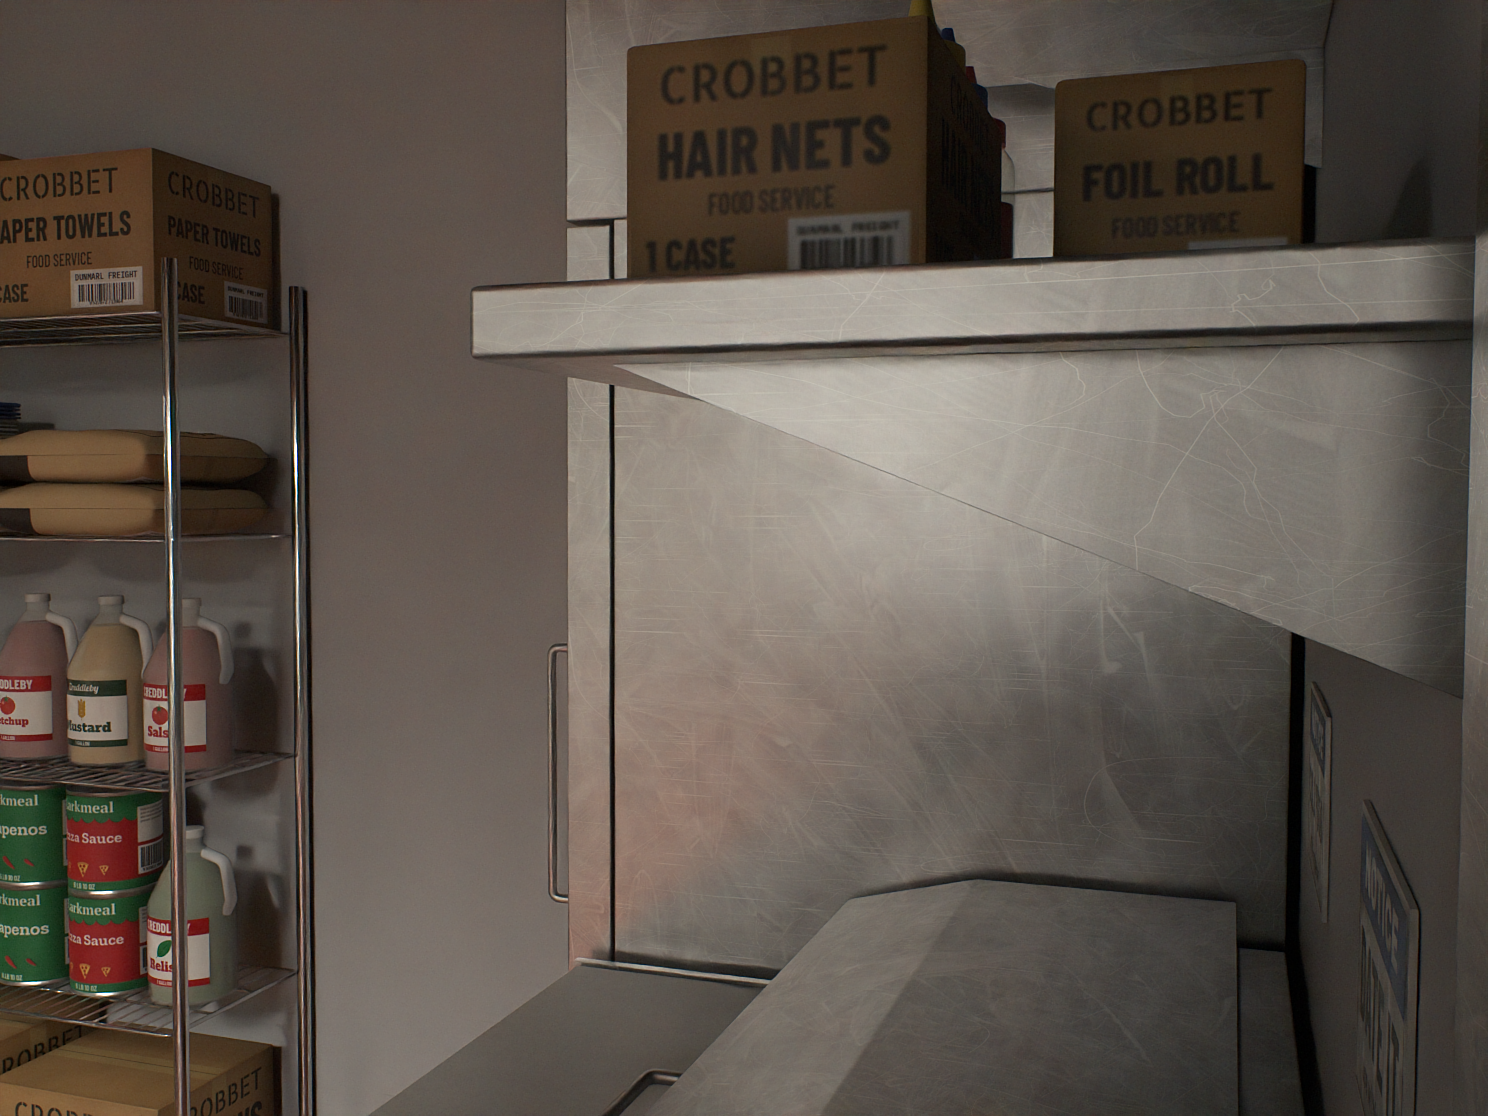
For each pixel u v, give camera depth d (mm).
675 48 500
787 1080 992
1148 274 404
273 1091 2668
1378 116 767
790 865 1566
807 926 1563
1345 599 417
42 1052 2625
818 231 486
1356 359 413
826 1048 1041
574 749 1648
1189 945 1259
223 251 2428
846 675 1536
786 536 1551
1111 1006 1108
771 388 471
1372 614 415
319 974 2623
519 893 2480
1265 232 524
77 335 2579
